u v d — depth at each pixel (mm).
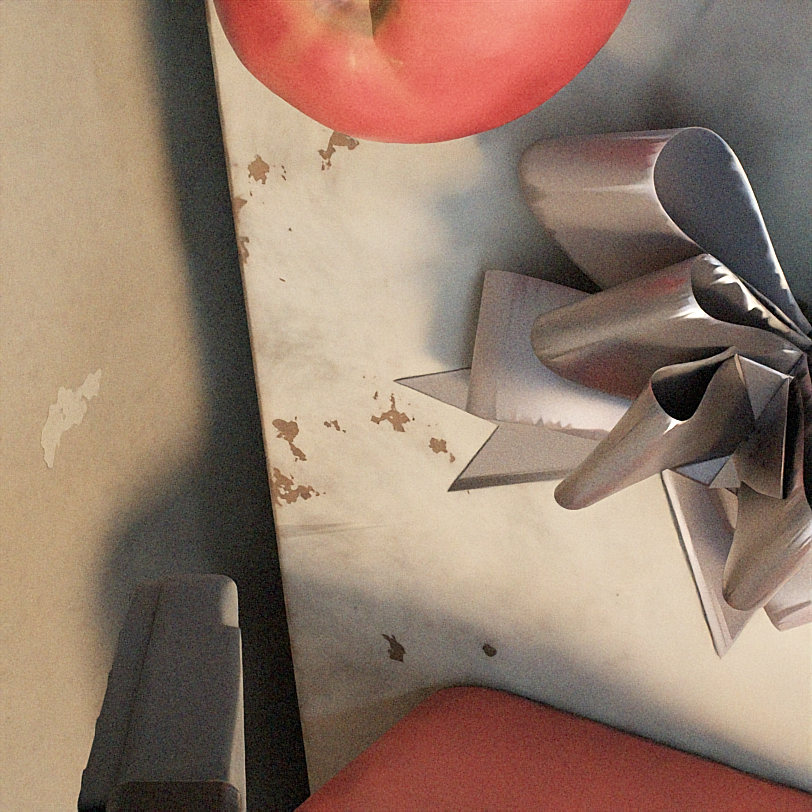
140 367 369
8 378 326
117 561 380
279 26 208
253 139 293
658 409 227
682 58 241
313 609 365
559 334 243
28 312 327
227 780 130
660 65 244
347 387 318
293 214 298
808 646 296
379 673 366
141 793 126
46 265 328
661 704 325
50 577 357
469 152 271
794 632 296
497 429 304
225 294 396
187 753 133
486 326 277
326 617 364
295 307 312
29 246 322
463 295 289
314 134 285
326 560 352
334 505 340
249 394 419
